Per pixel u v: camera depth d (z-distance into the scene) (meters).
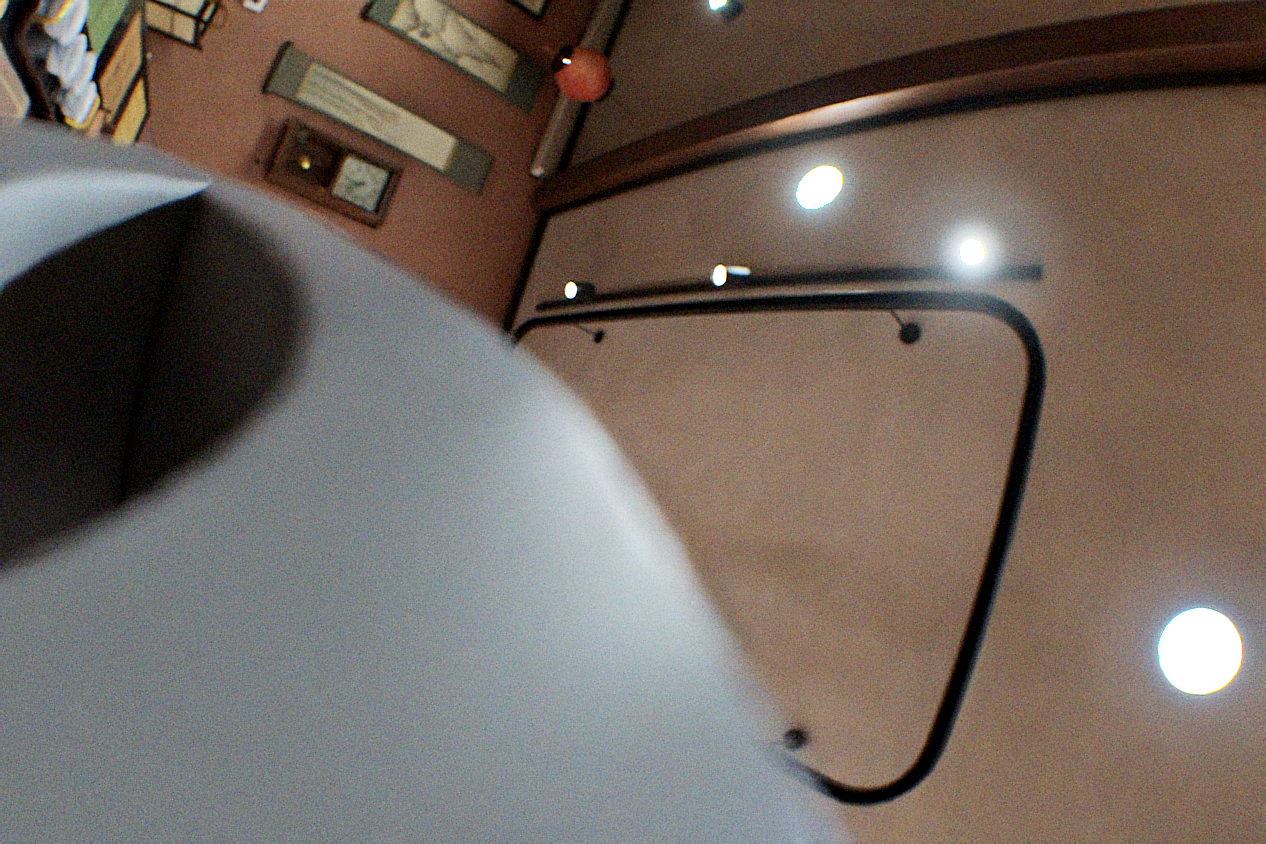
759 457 1.916
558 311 3.025
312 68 2.323
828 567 1.657
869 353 1.676
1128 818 0.946
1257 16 0.743
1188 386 1.005
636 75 3.002
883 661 1.476
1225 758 0.827
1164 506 1.024
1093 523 1.142
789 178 2.024
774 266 2.010
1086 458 1.175
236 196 0.052
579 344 2.816
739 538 1.914
